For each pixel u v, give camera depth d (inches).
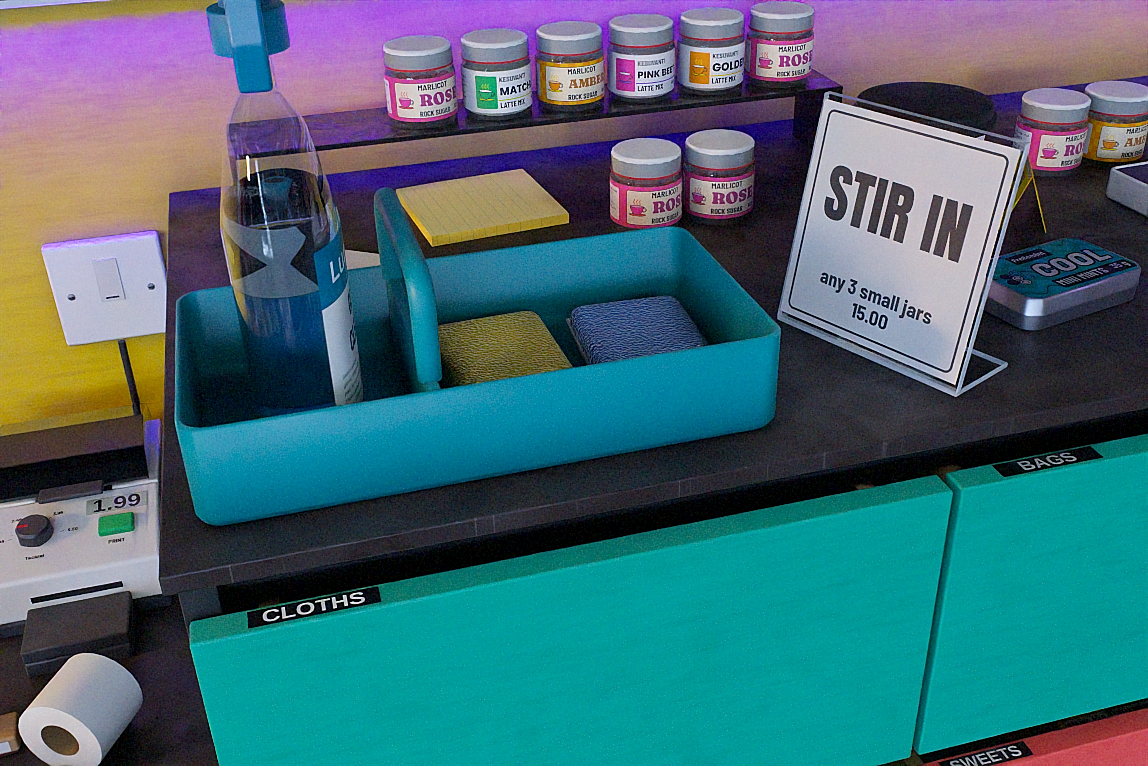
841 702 27.18
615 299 28.23
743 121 40.88
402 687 23.35
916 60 41.57
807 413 24.53
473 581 22.80
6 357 37.80
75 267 36.55
